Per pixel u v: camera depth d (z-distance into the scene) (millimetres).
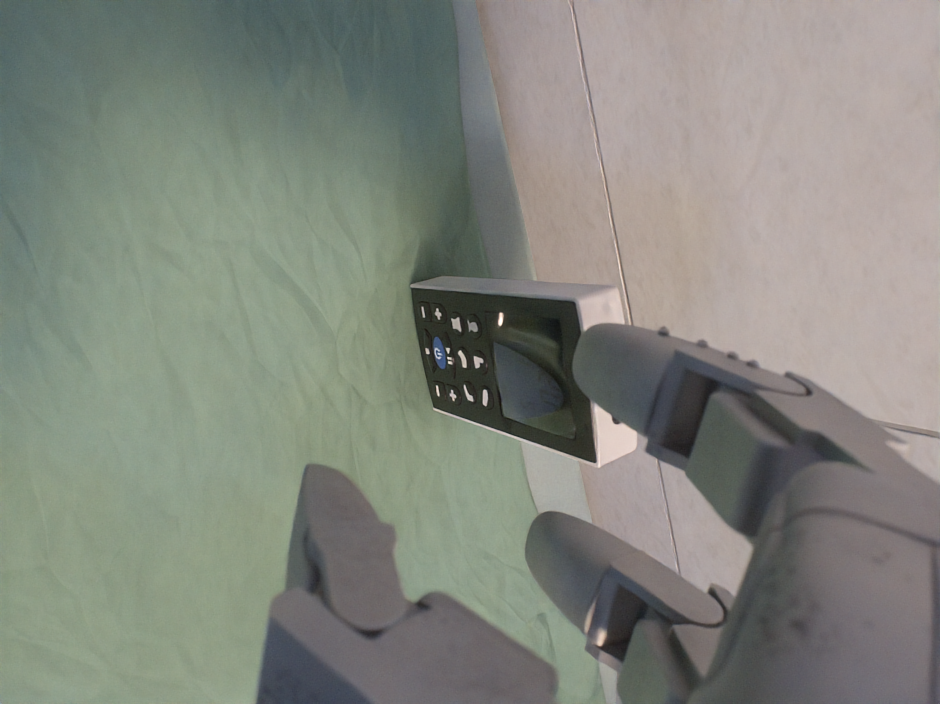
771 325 348
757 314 352
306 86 306
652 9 338
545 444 283
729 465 139
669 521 466
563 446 274
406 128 333
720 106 327
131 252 277
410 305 345
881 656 75
